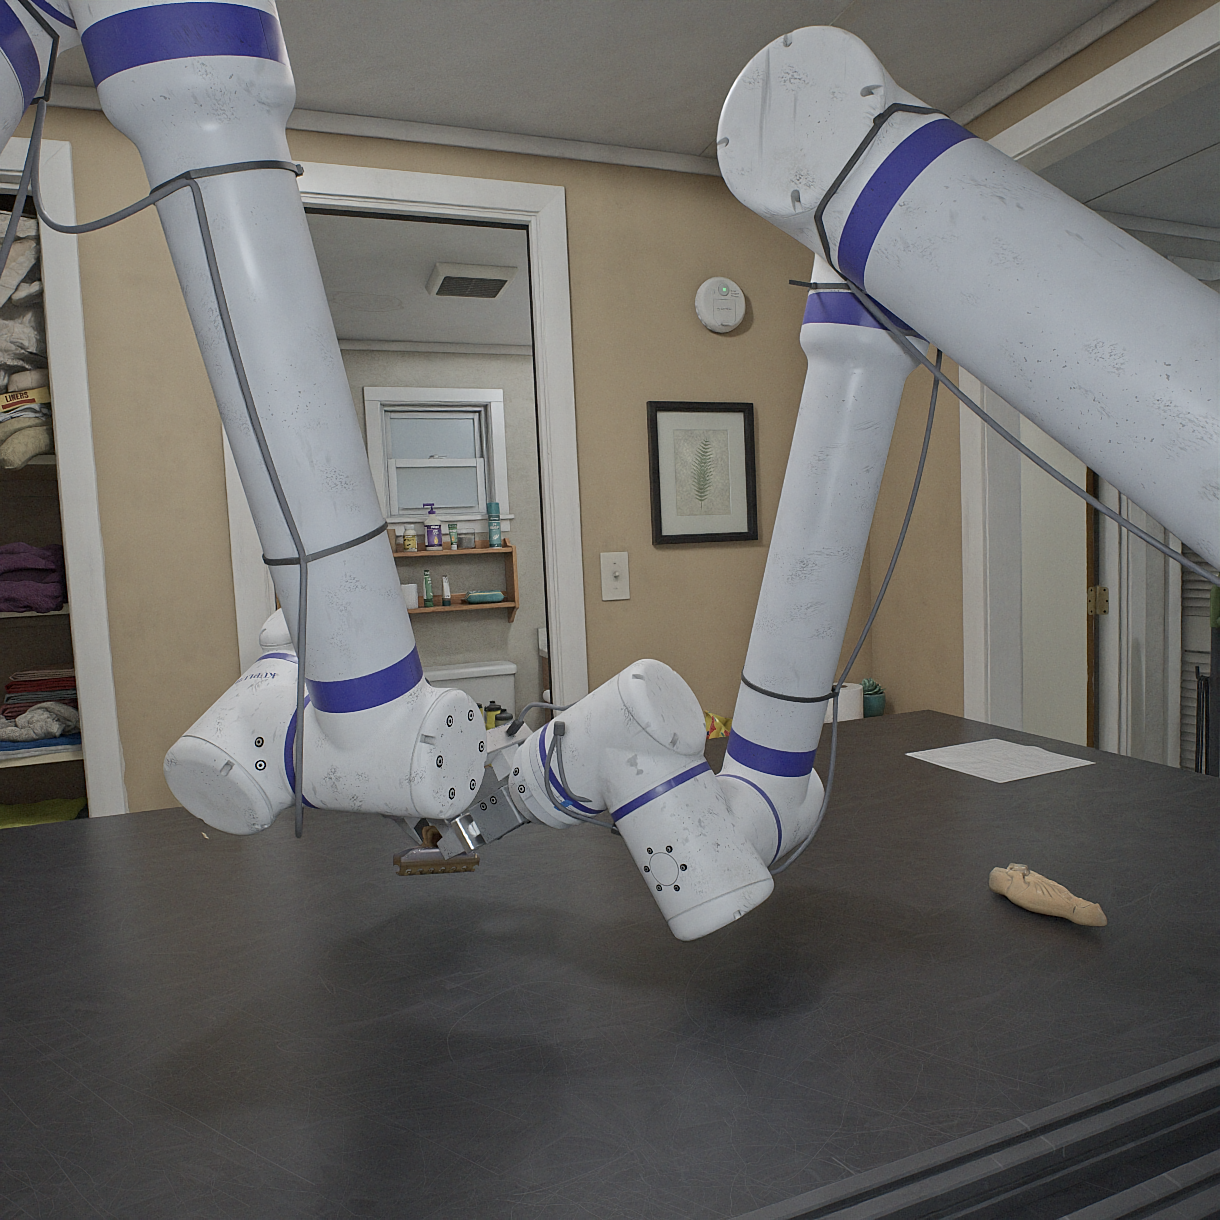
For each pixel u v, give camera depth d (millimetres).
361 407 3609
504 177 1876
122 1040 684
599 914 891
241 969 801
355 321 3305
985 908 858
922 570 2072
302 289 526
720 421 2082
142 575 1678
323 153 1746
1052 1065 598
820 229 568
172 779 670
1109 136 1991
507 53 1564
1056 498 2750
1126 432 483
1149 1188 440
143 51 447
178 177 479
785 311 2134
